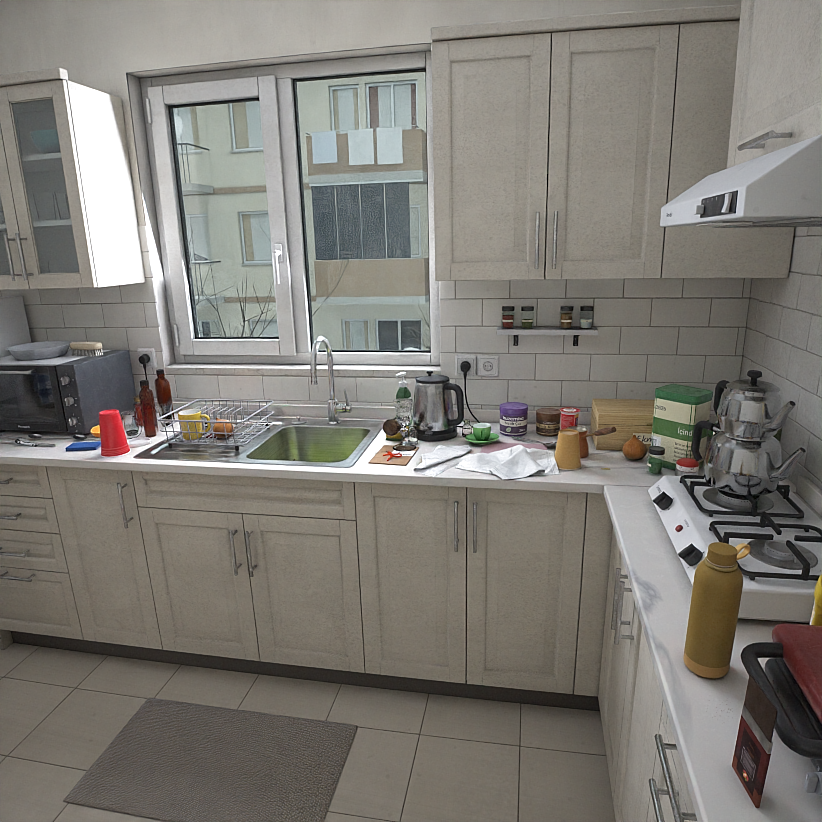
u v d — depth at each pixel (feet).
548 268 6.152
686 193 4.382
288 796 5.811
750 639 3.407
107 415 6.684
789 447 5.693
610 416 6.480
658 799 3.143
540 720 6.718
